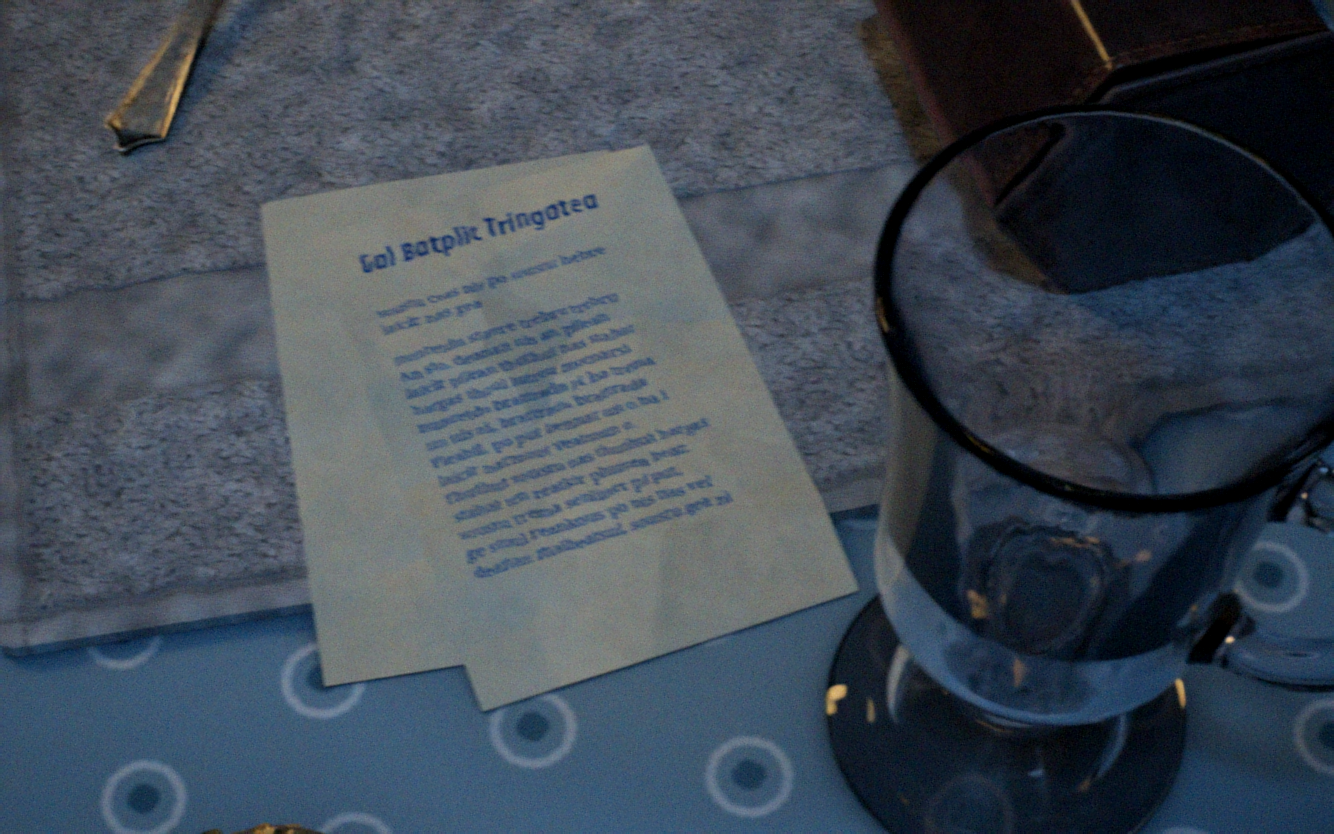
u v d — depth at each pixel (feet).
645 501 1.603
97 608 1.559
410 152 1.791
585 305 1.700
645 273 1.718
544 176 1.771
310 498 1.608
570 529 1.591
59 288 1.717
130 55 1.854
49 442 1.637
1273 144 1.569
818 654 1.554
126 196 1.768
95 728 1.522
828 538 1.593
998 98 1.561
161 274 1.724
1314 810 1.483
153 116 1.805
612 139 1.798
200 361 1.677
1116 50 1.481
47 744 1.514
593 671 1.545
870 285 1.716
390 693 1.538
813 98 1.822
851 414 1.650
